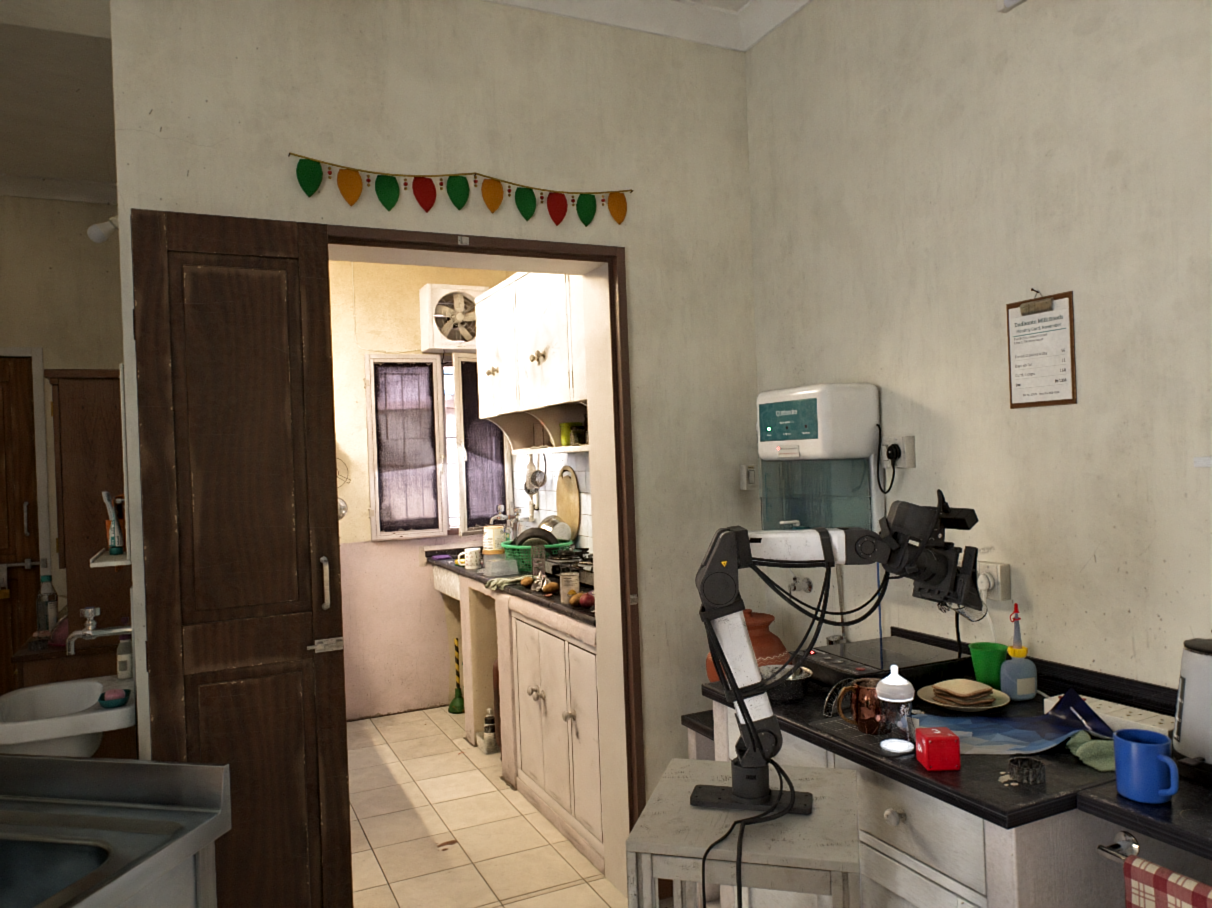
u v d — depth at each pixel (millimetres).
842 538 1420
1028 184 1997
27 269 4228
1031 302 1988
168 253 2088
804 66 2696
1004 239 2060
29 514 4227
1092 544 1885
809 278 2710
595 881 2921
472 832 3343
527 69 2635
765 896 2006
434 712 4964
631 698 2754
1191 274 1680
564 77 2687
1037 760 1490
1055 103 1928
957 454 2209
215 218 2126
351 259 2592
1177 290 1705
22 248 4221
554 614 3290
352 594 4862
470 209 2552
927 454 2300
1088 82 1856
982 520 2146
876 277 2447
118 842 1409
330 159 2384
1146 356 1764
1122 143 1794
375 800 3697
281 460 2189
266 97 2316
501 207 2593
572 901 2796
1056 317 1936
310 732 2214
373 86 2437
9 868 1453
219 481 2125
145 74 2194
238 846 2131
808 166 2695
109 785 1545
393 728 4693
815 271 2683
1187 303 1688
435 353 5084
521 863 3071
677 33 2846
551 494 4712
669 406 2829
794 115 2748
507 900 2818
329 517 2234
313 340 2223
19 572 4206
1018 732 1712
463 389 5017
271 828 2165
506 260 2682
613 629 2821
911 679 2009
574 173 2697
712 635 1389
